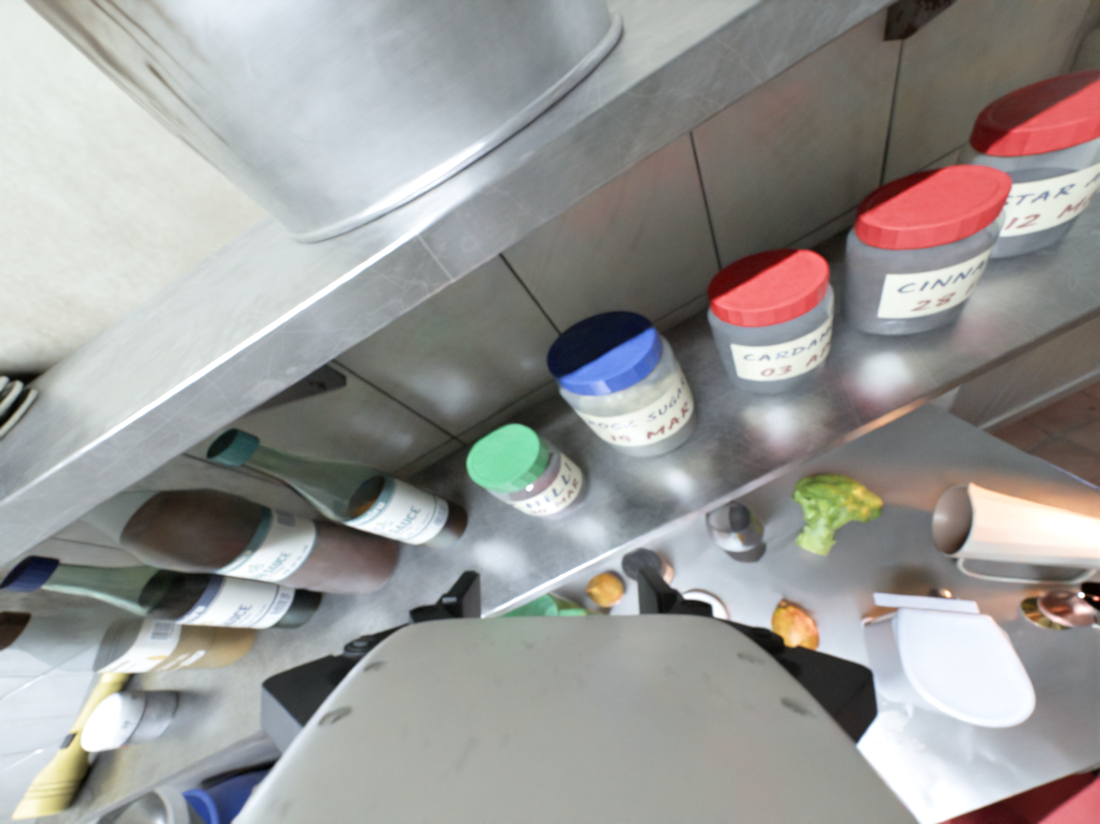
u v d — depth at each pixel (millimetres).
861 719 99
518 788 53
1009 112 316
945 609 494
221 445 296
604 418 353
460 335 428
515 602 393
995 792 540
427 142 129
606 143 119
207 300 199
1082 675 565
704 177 386
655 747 61
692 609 138
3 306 288
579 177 124
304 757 65
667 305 490
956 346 352
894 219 303
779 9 109
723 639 101
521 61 124
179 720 487
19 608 515
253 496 502
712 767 57
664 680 80
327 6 102
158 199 273
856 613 706
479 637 104
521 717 68
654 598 154
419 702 75
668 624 111
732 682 80
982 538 606
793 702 76
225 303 176
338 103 118
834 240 483
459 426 528
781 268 324
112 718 455
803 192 434
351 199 143
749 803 51
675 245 431
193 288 243
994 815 824
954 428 804
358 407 454
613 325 342
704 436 406
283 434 448
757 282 326
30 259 275
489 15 114
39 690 669
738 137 368
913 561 713
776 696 76
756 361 358
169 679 536
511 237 131
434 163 134
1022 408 1325
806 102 365
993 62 394
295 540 386
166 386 137
